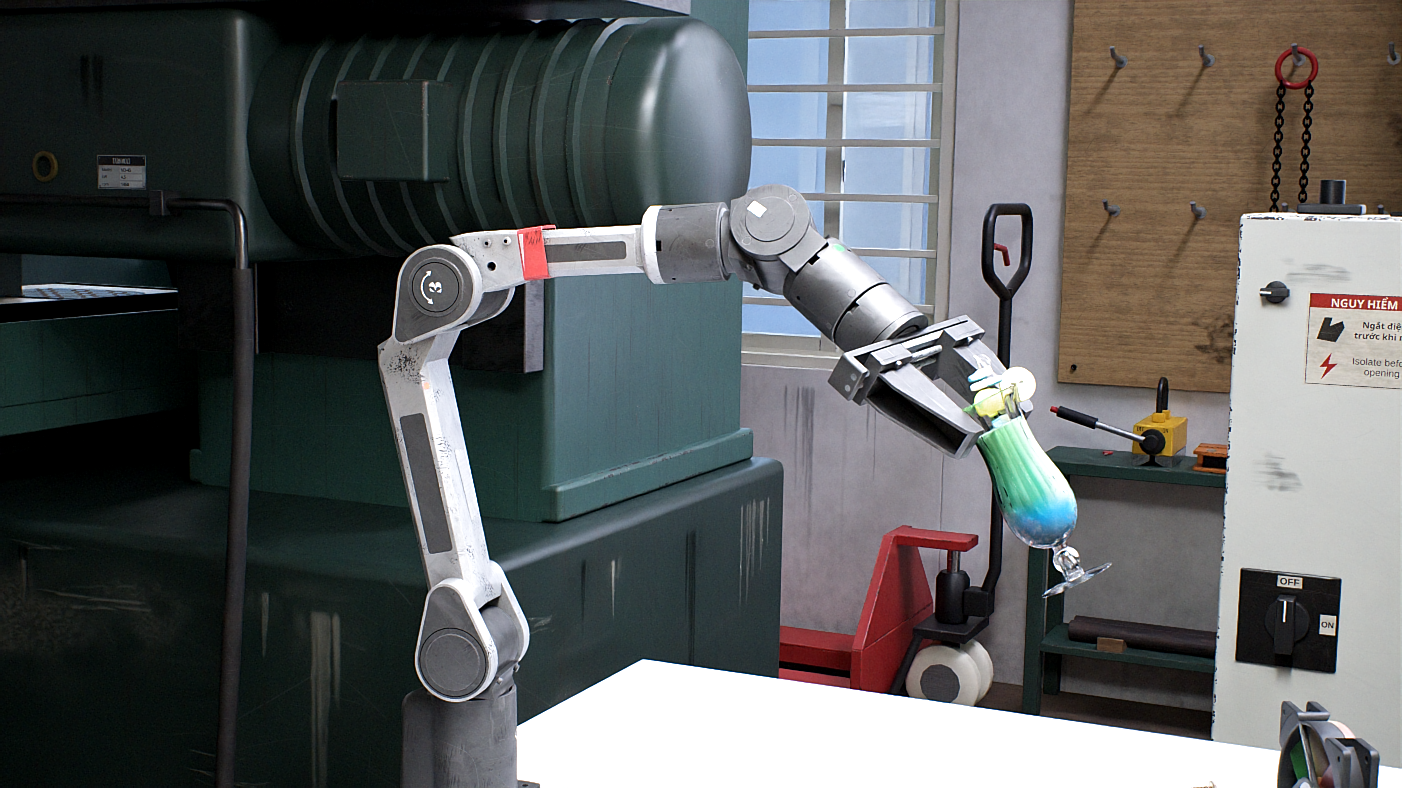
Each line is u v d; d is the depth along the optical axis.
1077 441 4.274
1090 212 4.179
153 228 2.072
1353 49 3.895
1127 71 4.108
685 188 1.851
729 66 1.934
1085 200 4.181
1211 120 4.040
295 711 2.077
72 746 2.236
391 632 2.005
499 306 1.362
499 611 1.379
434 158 1.886
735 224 1.251
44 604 2.231
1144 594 4.244
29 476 2.550
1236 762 1.505
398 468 2.366
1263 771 1.483
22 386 2.323
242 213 1.954
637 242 1.277
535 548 2.139
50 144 2.127
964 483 4.407
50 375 2.367
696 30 1.872
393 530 2.210
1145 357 4.160
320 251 2.158
